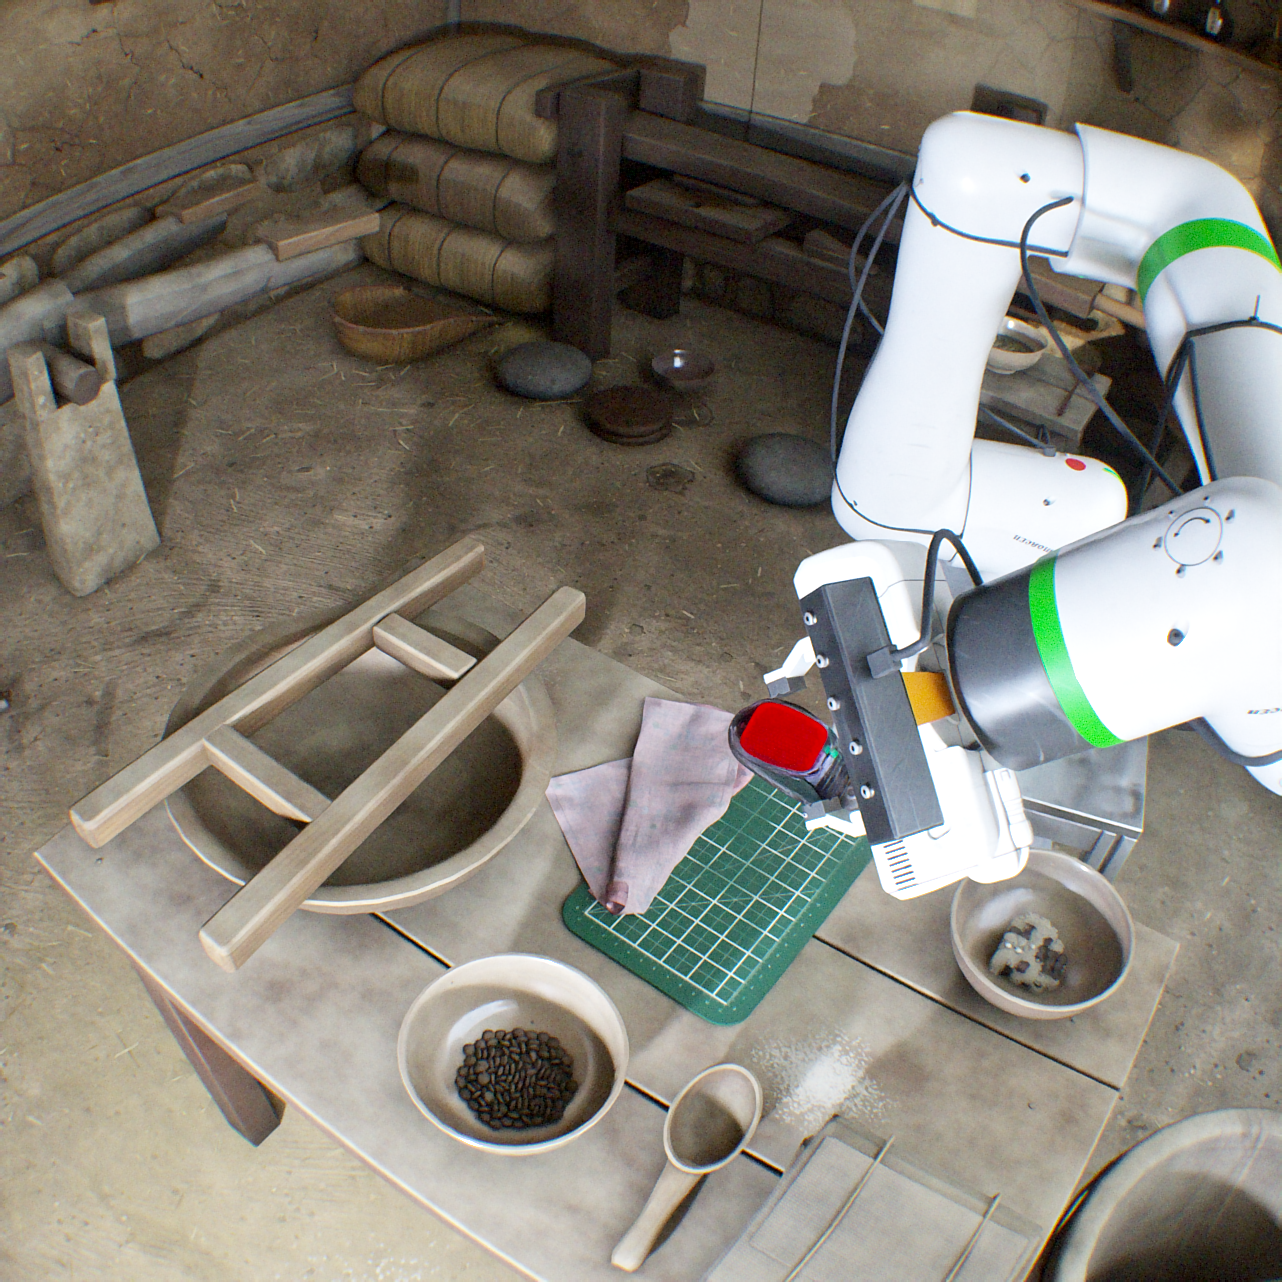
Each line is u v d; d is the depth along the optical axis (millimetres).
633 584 2186
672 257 2939
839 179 2441
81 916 1510
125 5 2108
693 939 895
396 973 853
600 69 2687
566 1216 709
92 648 1949
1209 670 465
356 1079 777
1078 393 1963
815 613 536
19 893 1521
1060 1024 844
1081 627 497
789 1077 806
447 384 2727
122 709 1841
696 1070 808
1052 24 2178
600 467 2484
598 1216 711
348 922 885
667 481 2458
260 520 2272
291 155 2821
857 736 520
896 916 925
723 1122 767
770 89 2693
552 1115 750
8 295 2043
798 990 866
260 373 2740
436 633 1019
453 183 2787
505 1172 732
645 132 2543
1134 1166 775
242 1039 790
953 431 992
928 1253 628
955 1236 637
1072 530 1078
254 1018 806
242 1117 1217
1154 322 723
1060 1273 704
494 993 808
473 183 2754
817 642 539
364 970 852
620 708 1093
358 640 952
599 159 2479
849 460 1080
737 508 2398
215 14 2365
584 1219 708
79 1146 1218
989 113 2405
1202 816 1805
